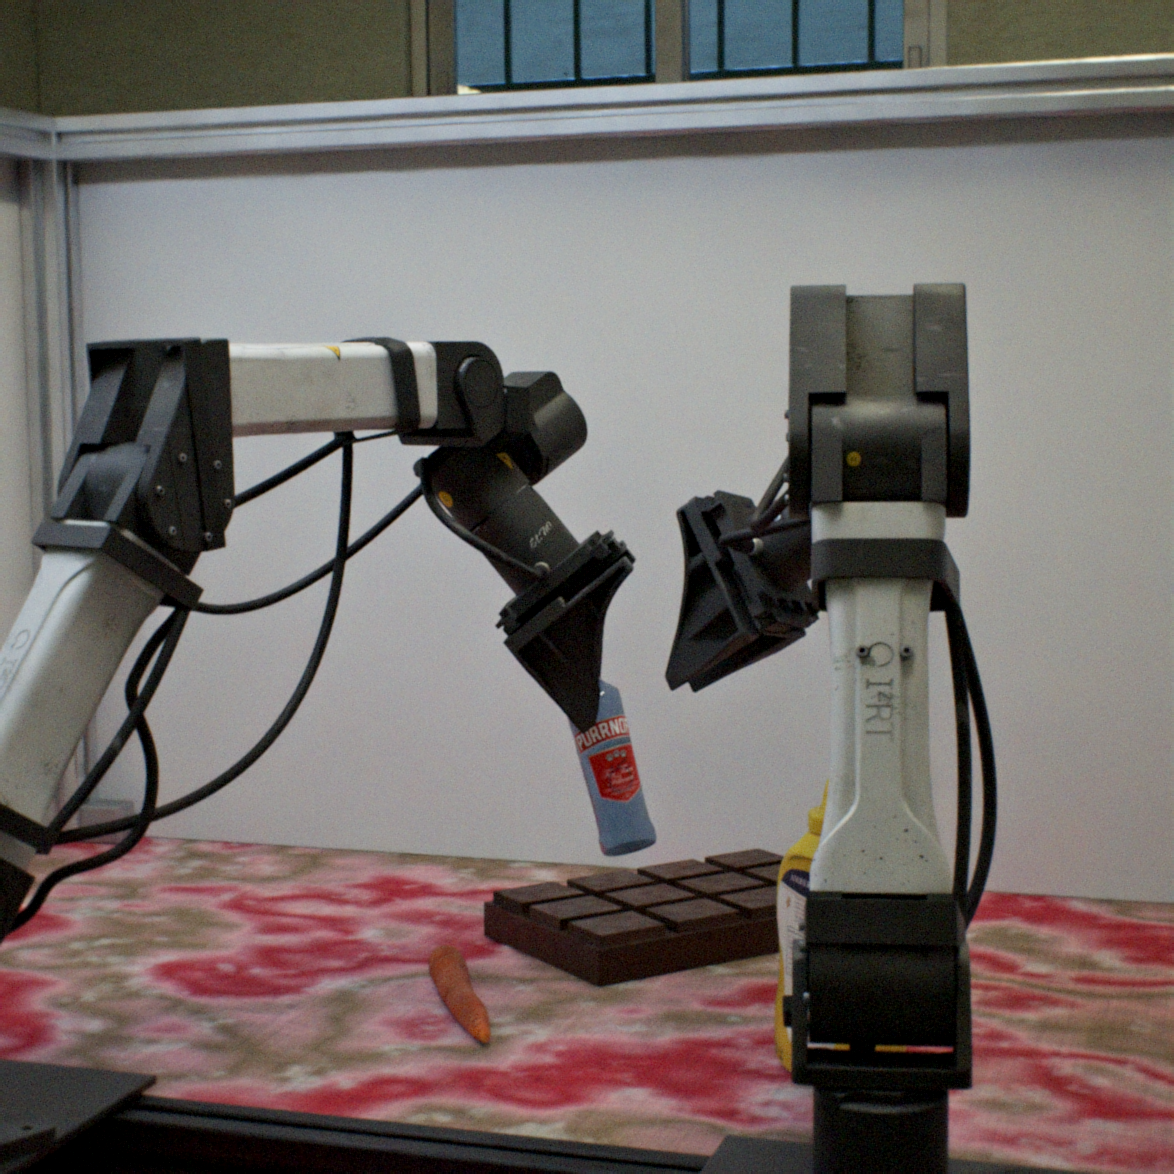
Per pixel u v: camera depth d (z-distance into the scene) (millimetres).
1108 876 1741
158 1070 1338
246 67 3147
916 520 1014
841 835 970
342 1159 1098
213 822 1997
